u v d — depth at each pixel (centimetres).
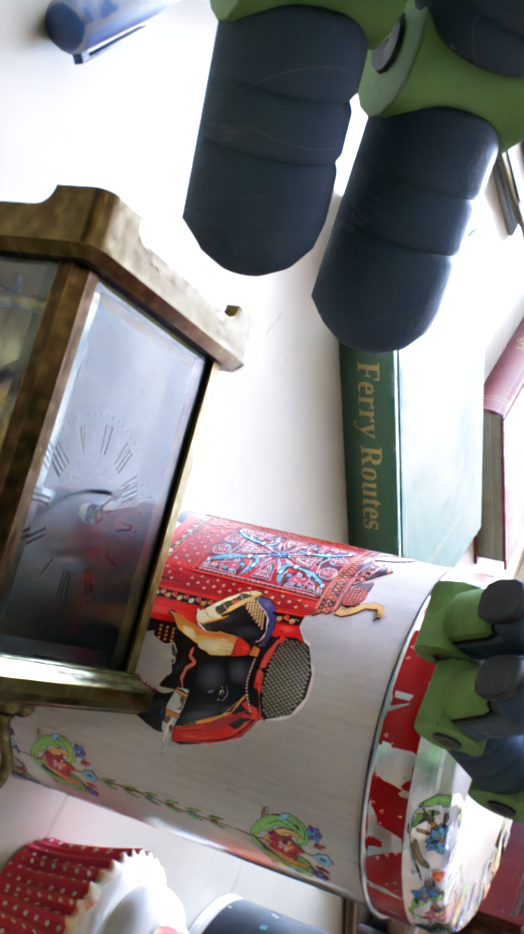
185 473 29.1
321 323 51.1
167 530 28.7
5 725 28.6
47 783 33.5
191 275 40.1
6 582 23.1
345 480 57.0
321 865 28.3
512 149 70.1
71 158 32.9
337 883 28.6
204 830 30.2
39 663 24.5
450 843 26.8
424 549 61.5
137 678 28.4
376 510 56.5
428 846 26.2
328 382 53.0
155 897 34.8
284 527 51.1
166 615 30.2
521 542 97.1
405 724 26.5
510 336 82.2
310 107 9.3
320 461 53.7
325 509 55.2
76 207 23.5
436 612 21.6
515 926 282.1
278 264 10.1
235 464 45.7
